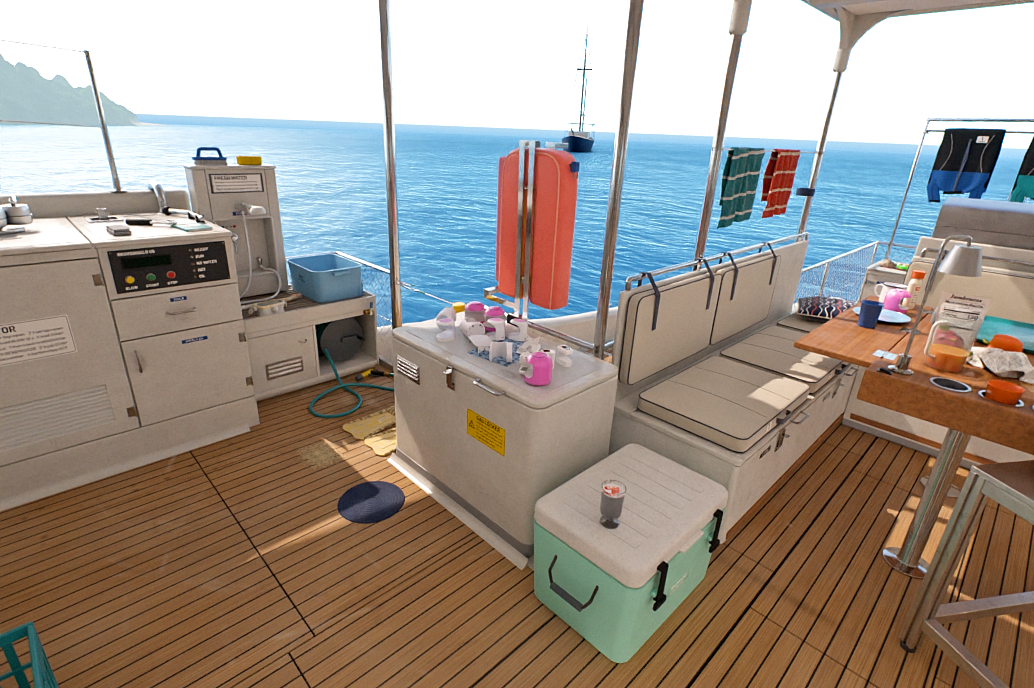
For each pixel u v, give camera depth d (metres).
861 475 2.388
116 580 1.678
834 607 1.691
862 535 2.014
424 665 1.451
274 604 1.617
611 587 1.389
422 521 1.989
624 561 1.356
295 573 1.733
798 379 2.242
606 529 1.463
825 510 2.146
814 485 2.303
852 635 1.596
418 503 2.085
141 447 2.248
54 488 2.066
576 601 1.458
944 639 1.436
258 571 1.734
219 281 2.272
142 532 1.878
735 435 1.774
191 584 1.675
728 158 2.337
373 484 2.180
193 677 1.394
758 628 1.606
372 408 2.785
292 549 1.831
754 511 2.122
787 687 1.434
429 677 1.420
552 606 1.613
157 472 2.203
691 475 1.721
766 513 2.113
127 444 2.207
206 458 2.309
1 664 1.406
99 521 1.921
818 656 1.525
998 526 2.095
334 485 2.170
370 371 3.151
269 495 2.094
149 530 1.889
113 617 1.552
